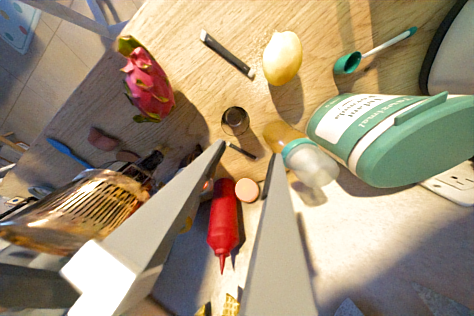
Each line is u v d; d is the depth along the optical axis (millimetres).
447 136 126
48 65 847
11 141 1221
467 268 139
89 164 354
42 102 995
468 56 164
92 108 258
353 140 171
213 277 264
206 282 264
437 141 130
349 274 177
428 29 185
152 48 199
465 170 190
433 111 116
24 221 95
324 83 228
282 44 159
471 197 169
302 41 193
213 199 330
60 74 878
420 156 142
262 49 199
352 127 176
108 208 131
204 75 221
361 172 167
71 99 247
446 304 111
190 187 61
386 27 184
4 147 1133
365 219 212
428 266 151
